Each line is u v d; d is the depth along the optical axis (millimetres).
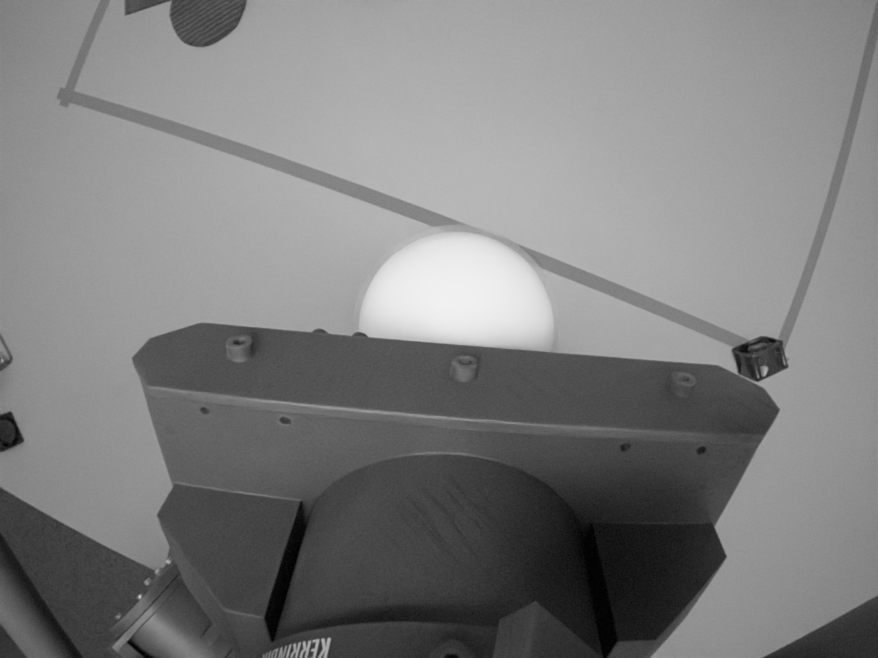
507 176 479
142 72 466
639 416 79
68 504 522
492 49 464
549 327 140
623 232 484
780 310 491
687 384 83
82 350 500
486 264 132
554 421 76
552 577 75
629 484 94
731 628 536
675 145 473
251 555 86
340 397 78
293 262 489
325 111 472
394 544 75
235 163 478
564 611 71
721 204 480
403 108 472
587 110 471
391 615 64
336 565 75
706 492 95
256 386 78
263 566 85
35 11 456
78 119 472
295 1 459
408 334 128
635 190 479
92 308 495
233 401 76
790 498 516
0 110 469
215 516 93
